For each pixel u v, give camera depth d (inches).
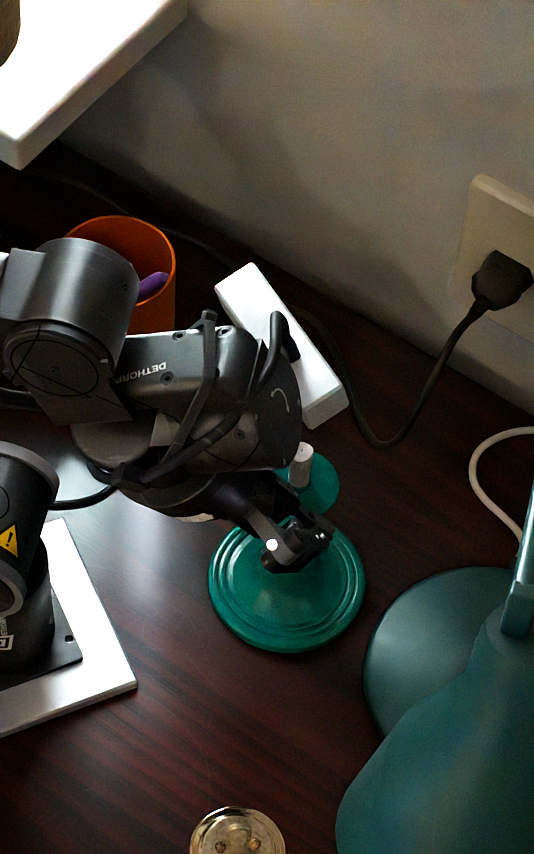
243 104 50.88
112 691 45.32
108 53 47.13
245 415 35.01
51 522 47.90
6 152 45.93
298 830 43.83
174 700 45.64
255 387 35.10
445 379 51.51
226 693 45.81
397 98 46.88
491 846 32.32
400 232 50.56
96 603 46.62
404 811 33.02
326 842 43.68
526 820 32.30
